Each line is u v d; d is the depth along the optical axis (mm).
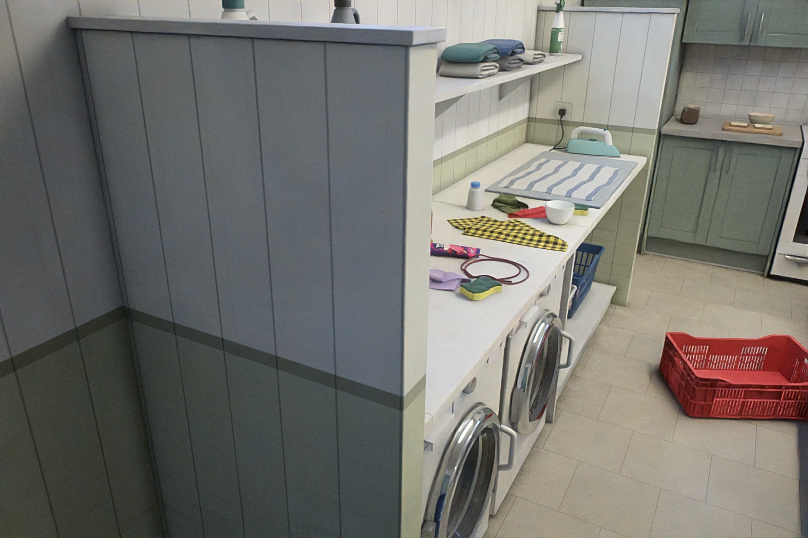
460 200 2655
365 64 908
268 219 1100
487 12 2850
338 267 1062
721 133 4008
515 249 2147
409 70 881
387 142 935
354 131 956
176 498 1564
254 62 1001
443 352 1520
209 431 1400
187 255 1235
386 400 1113
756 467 2495
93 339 1347
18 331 1195
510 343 1950
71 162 1222
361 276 1044
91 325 1335
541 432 2679
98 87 1193
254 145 1059
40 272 1211
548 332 2170
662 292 3973
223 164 1107
